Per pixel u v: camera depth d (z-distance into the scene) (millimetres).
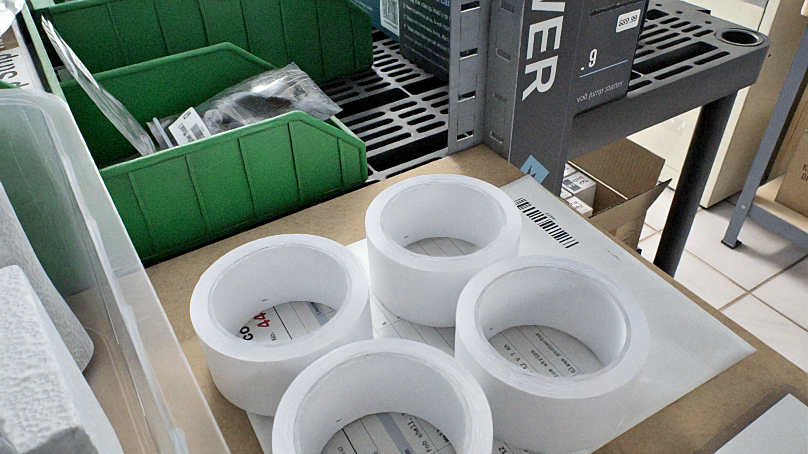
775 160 1953
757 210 1670
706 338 377
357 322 333
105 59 571
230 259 371
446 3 639
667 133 1939
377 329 390
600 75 617
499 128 531
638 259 433
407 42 734
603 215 901
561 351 372
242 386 329
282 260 385
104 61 571
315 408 303
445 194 431
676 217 936
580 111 631
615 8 577
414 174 523
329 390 308
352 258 368
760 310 1597
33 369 212
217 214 483
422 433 332
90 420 230
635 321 324
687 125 1865
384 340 318
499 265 359
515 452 321
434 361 307
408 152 604
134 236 455
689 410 338
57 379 209
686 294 406
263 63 610
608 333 347
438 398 314
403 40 741
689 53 768
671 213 943
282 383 323
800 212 1625
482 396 290
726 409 338
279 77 541
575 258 436
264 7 624
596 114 640
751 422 328
